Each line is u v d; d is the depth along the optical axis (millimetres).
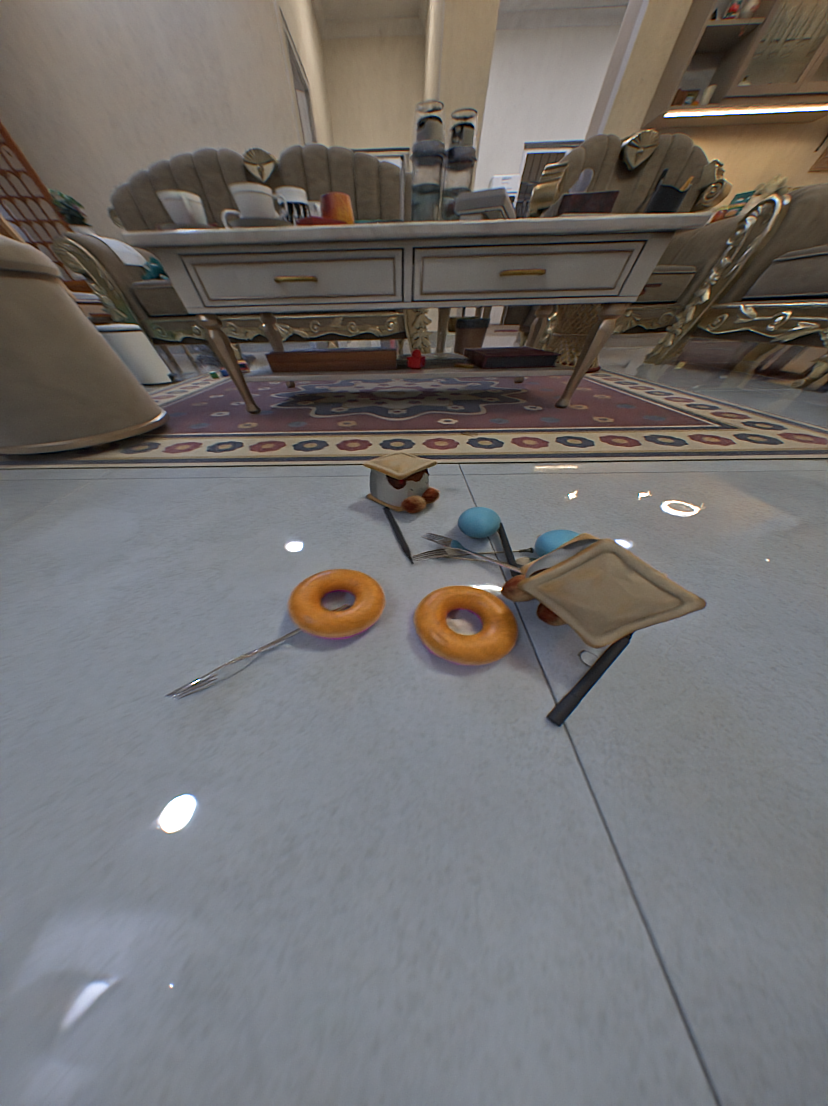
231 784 192
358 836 172
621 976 134
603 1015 127
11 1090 117
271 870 162
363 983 134
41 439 589
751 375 1246
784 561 347
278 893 155
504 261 585
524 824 174
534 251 572
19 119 1994
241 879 160
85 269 1378
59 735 217
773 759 197
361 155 1442
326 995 132
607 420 779
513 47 2782
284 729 217
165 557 376
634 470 548
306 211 614
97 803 186
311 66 2407
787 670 244
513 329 4494
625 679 241
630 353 1913
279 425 805
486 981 134
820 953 138
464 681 242
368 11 2583
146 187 1516
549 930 144
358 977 135
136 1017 129
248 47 1771
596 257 579
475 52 1779
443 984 133
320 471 573
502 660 256
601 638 205
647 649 262
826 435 659
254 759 203
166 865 164
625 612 193
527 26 2692
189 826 177
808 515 421
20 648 276
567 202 615
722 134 2027
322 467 588
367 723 219
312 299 642
